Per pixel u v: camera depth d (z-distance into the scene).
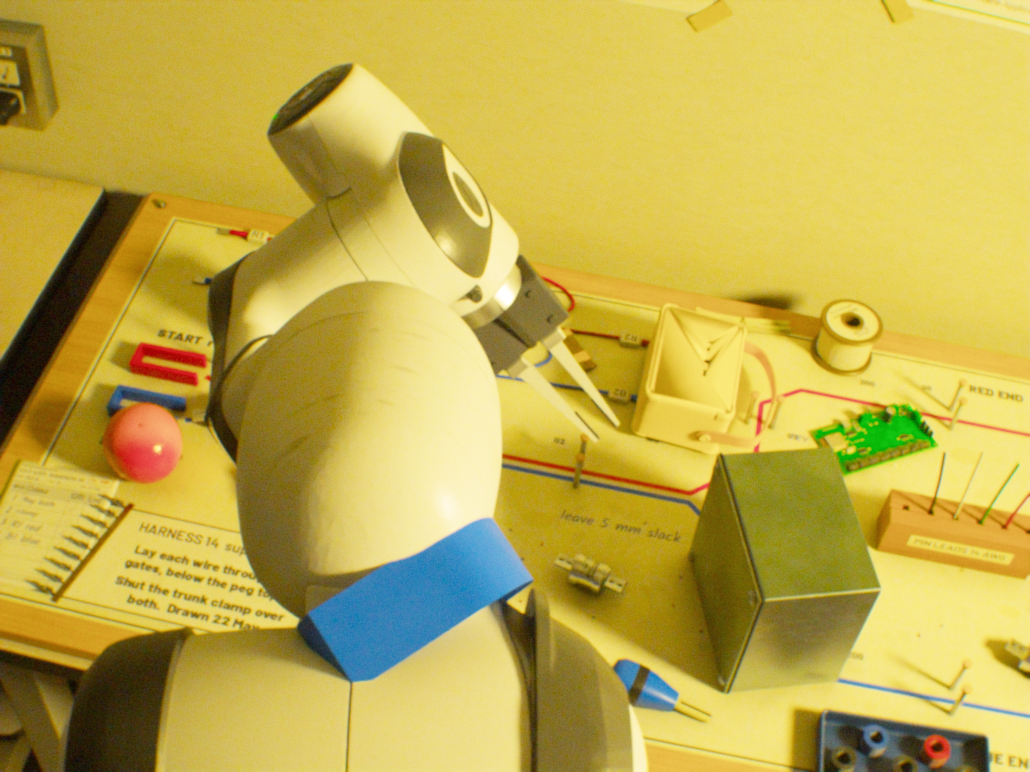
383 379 0.521
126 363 1.400
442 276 0.795
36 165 1.619
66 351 1.406
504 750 0.471
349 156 0.809
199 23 1.420
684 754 1.158
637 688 1.164
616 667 1.173
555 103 1.410
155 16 1.424
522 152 1.466
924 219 1.424
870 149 1.374
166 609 1.214
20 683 1.335
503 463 1.351
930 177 1.383
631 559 1.286
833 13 1.269
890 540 1.295
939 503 1.292
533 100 1.413
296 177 0.863
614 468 1.356
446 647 0.492
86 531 1.257
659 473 1.356
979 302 1.490
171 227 1.538
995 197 1.384
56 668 1.198
